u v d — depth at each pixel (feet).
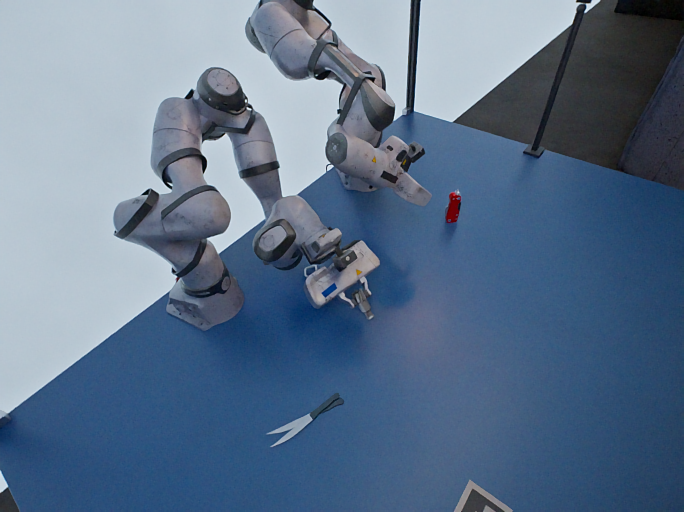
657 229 3.829
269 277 3.823
